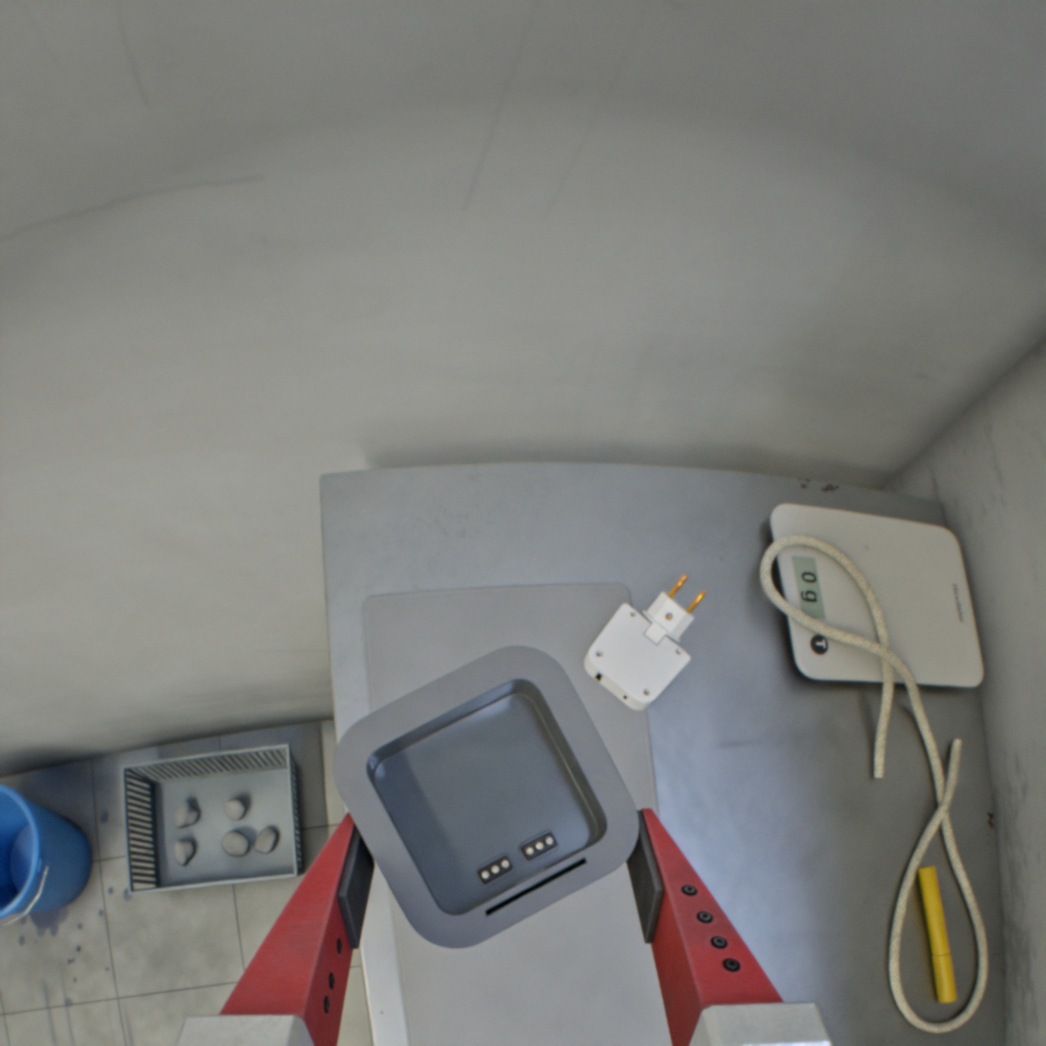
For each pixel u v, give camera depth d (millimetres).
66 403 351
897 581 502
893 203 255
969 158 210
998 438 432
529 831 163
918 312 348
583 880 154
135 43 127
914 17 131
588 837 164
